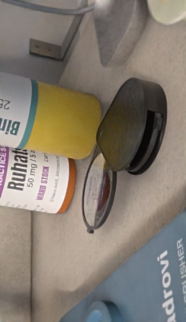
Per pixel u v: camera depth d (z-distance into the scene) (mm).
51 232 545
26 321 552
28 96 437
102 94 472
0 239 596
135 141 346
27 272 585
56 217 537
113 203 405
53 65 831
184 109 326
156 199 340
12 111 431
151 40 392
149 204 348
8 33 834
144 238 347
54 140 451
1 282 566
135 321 303
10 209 623
